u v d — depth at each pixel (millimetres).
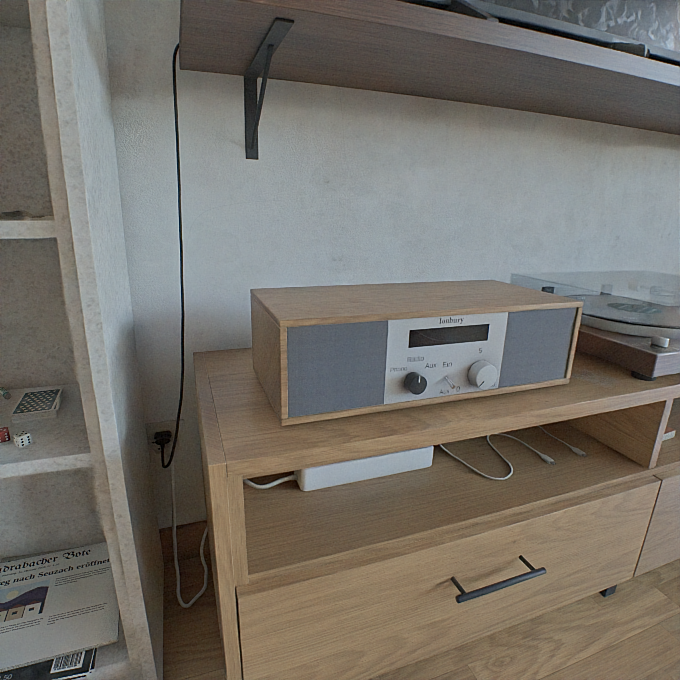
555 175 1042
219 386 667
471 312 576
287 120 806
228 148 786
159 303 819
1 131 636
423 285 742
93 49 541
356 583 581
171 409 883
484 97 864
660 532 823
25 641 641
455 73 719
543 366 653
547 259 1104
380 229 928
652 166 1141
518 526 664
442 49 612
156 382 858
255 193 823
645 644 782
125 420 601
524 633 810
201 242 815
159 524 944
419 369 577
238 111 774
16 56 617
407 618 637
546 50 617
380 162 888
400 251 958
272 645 562
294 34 571
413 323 554
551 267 1116
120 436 547
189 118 751
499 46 592
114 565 595
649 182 1153
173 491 813
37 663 615
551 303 621
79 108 437
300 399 530
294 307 556
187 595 880
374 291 677
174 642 779
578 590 778
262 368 625
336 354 529
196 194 789
